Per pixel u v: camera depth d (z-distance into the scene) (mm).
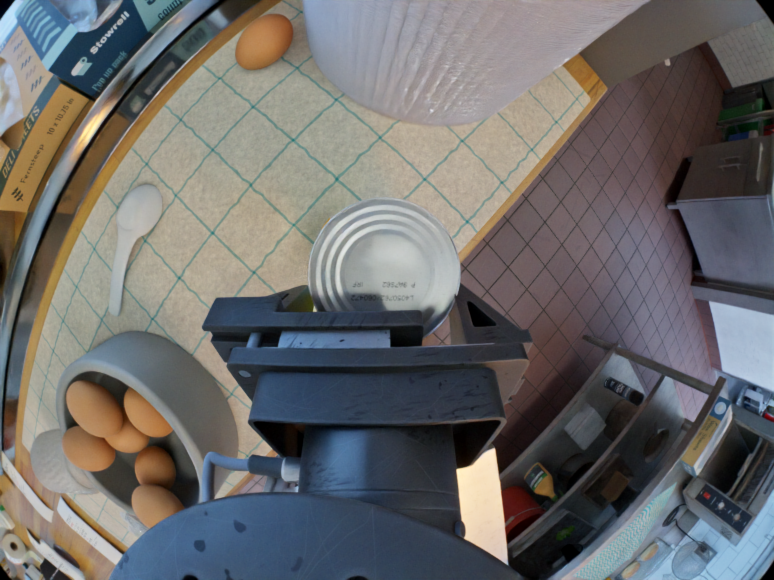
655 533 718
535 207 1379
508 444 1561
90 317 220
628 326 1574
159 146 210
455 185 249
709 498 525
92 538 245
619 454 948
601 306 1516
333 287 148
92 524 251
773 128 838
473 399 90
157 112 206
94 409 157
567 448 1309
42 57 96
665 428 983
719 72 1386
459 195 251
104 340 225
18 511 221
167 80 200
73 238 208
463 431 137
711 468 611
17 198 152
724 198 985
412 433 88
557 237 1417
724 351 1590
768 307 945
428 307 156
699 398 1903
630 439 987
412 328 109
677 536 694
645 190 1465
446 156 245
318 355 99
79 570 237
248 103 216
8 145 129
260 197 231
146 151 208
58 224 201
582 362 1551
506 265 1401
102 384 213
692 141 1490
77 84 145
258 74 213
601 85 255
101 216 209
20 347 205
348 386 95
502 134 247
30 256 192
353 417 87
